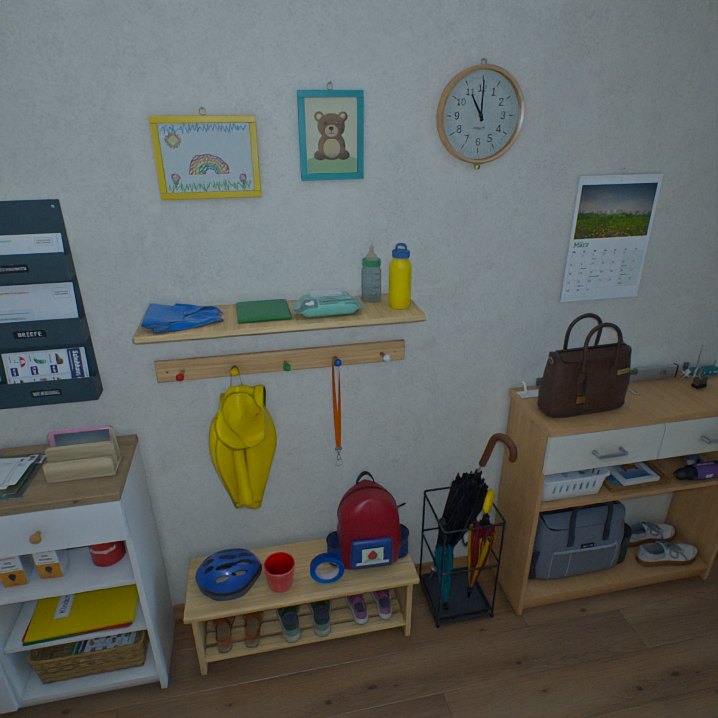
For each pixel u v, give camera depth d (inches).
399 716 68.81
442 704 70.17
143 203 57.94
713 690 71.68
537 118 62.89
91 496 57.10
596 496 76.61
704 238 74.40
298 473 76.57
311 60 55.65
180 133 55.53
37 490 58.03
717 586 87.29
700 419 72.19
